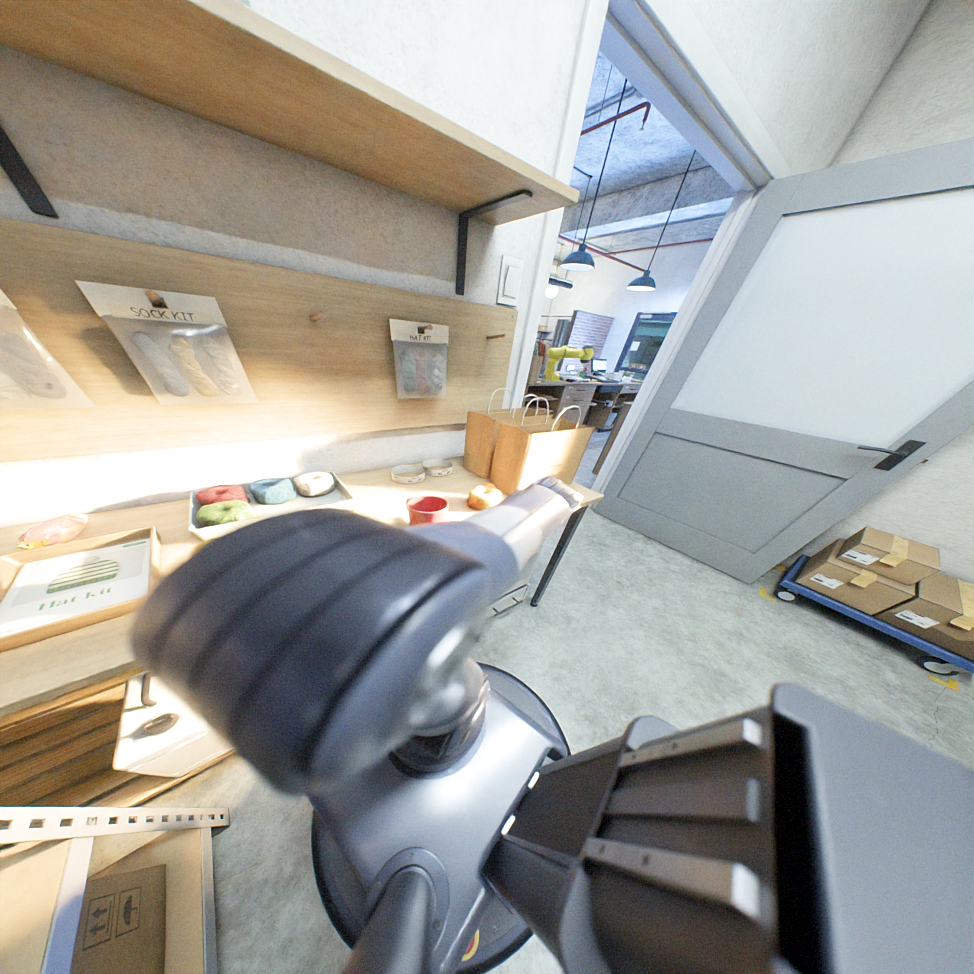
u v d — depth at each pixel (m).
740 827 0.113
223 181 0.449
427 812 0.384
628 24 0.614
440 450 1.031
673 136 2.662
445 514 0.604
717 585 1.640
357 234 0.568
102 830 0.442
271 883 0.646
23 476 0.528
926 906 0.088
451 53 0.491
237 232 0.487
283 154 0.463
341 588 0.079
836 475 1.244
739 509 1.563
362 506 0.724
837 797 0.109
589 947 0.152
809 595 1.455
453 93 0.521
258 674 0.068
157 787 0.633
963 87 0.982
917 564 1.225
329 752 0.065
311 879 0.655
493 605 1.222
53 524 0.504
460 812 0.386
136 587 0.450
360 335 0.663
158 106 0.386
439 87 0.508
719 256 1.263
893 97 1.072
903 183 0.897
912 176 0.883
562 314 7.252
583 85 0.603
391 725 0.078
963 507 1.284
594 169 3.256
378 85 0.338
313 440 0.769
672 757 0.174
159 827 0.533
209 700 0.071
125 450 0.569
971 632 1.138
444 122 0.385
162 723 0.561
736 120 0.843
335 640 0.069
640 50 0.661
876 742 0.126
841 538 1.610
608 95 2.304
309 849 0.692
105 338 0.471
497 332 0.845
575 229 4.174
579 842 0.198
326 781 0.070
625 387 4.015
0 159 0.352
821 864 0.094
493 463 0.849
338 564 0.086
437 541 0.138
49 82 0.343
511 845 0.324
